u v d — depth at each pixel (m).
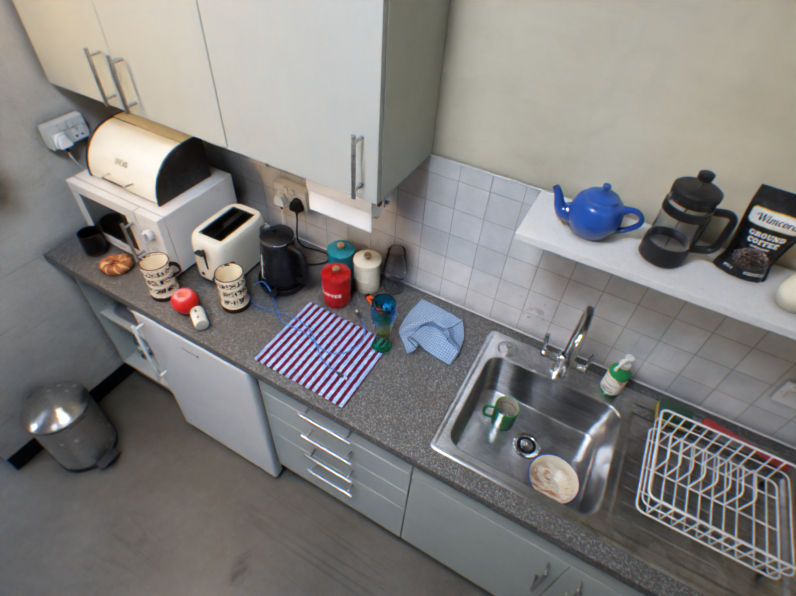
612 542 1.193
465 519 1.475
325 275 1.634
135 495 2.078
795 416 1.345
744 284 1.073
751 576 1.162
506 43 1.136
